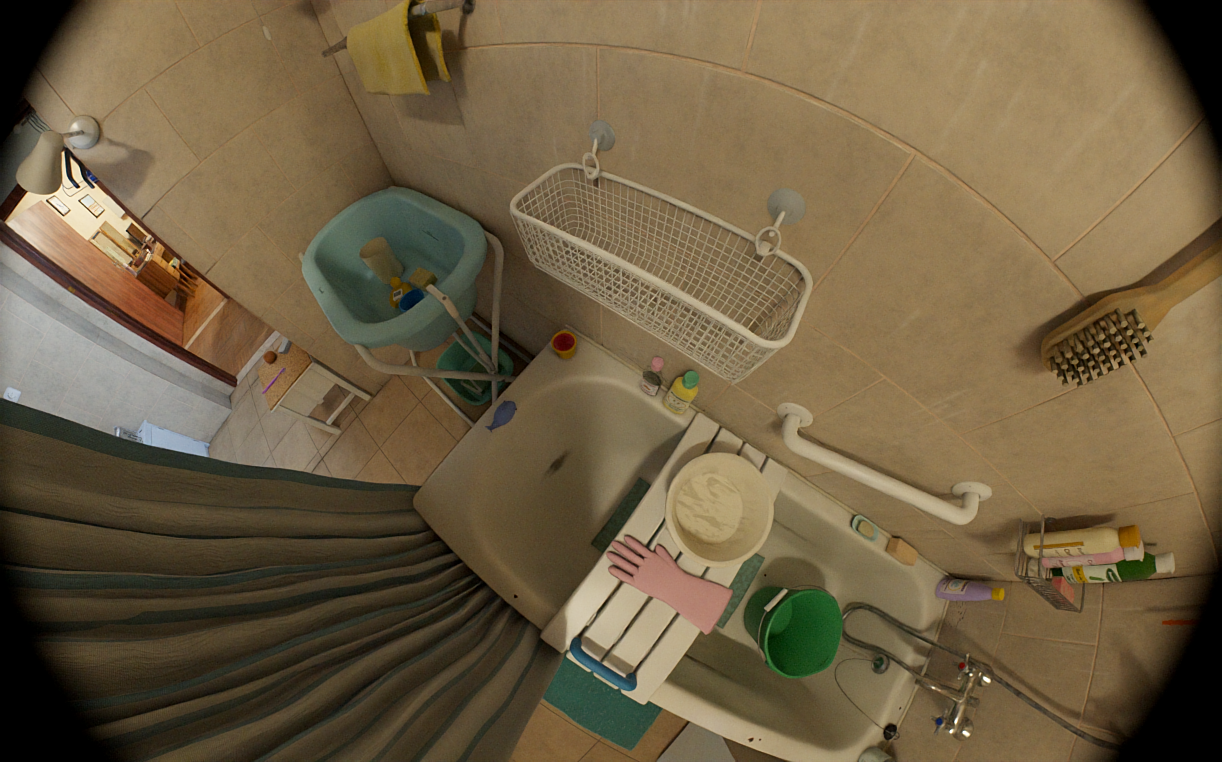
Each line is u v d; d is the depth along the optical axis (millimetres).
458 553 609
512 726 255
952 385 261
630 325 691
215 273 496
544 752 658
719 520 627
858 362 355
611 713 758
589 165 401
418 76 300
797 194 258
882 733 319
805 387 468
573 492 1011
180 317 1626
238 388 1343
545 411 851
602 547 959
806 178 242
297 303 808
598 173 374
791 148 229
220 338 1549
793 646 692
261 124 417
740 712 441
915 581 538
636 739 696
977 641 310
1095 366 86
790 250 316
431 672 293
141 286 1127
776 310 397
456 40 307
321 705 123
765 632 628
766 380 526
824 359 397
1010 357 182
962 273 185
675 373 729
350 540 373
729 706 456
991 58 65
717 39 184
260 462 1134
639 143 327
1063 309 114
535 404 821
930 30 82
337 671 164
